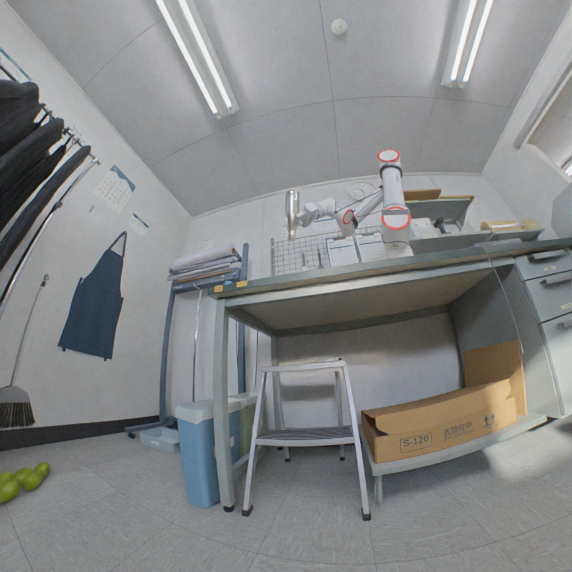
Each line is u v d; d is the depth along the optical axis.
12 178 0.257
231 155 1.546
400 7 0.446
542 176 0.806
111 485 0.366
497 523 0.168
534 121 0.670
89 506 0.238
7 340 0.382
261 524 0.354
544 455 0.264
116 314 1.107
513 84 0.621
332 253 1.470
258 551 0.249
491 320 0.686
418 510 0.316
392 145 1.467
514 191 1.164
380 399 1.062
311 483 0.601
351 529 0.310
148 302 1.467
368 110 1.174
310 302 0.861
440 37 0.540
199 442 0.502
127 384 1.076
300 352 1.308
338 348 1.261
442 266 0.589
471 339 0.856
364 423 0.778
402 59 0.742
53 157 0.394
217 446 0.511
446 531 0.211
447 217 1.345
